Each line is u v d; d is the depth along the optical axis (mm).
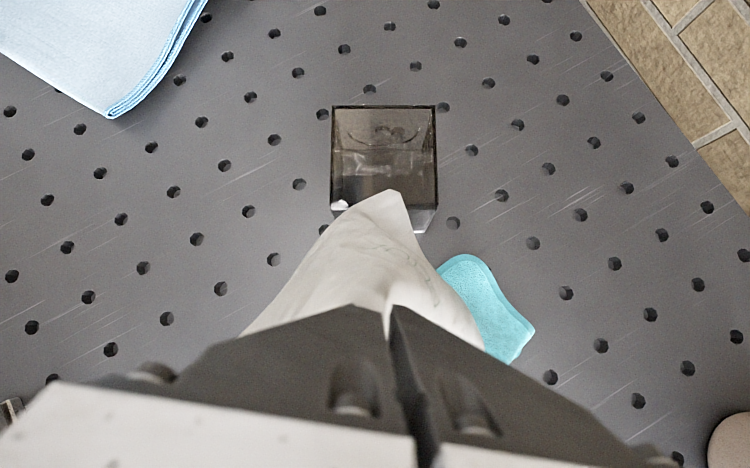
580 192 350
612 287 334
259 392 53
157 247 342
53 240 344
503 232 344
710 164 463
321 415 51
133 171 356
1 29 366
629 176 353
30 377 322
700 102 440
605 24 504
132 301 333
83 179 355
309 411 51
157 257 341
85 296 339
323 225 348
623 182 354
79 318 331
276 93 371
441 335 93
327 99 369
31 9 377
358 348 75
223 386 53
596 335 326
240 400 50
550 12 387
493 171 355
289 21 386
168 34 358
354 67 376
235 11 389
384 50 379
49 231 346
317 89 371
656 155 357
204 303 333
